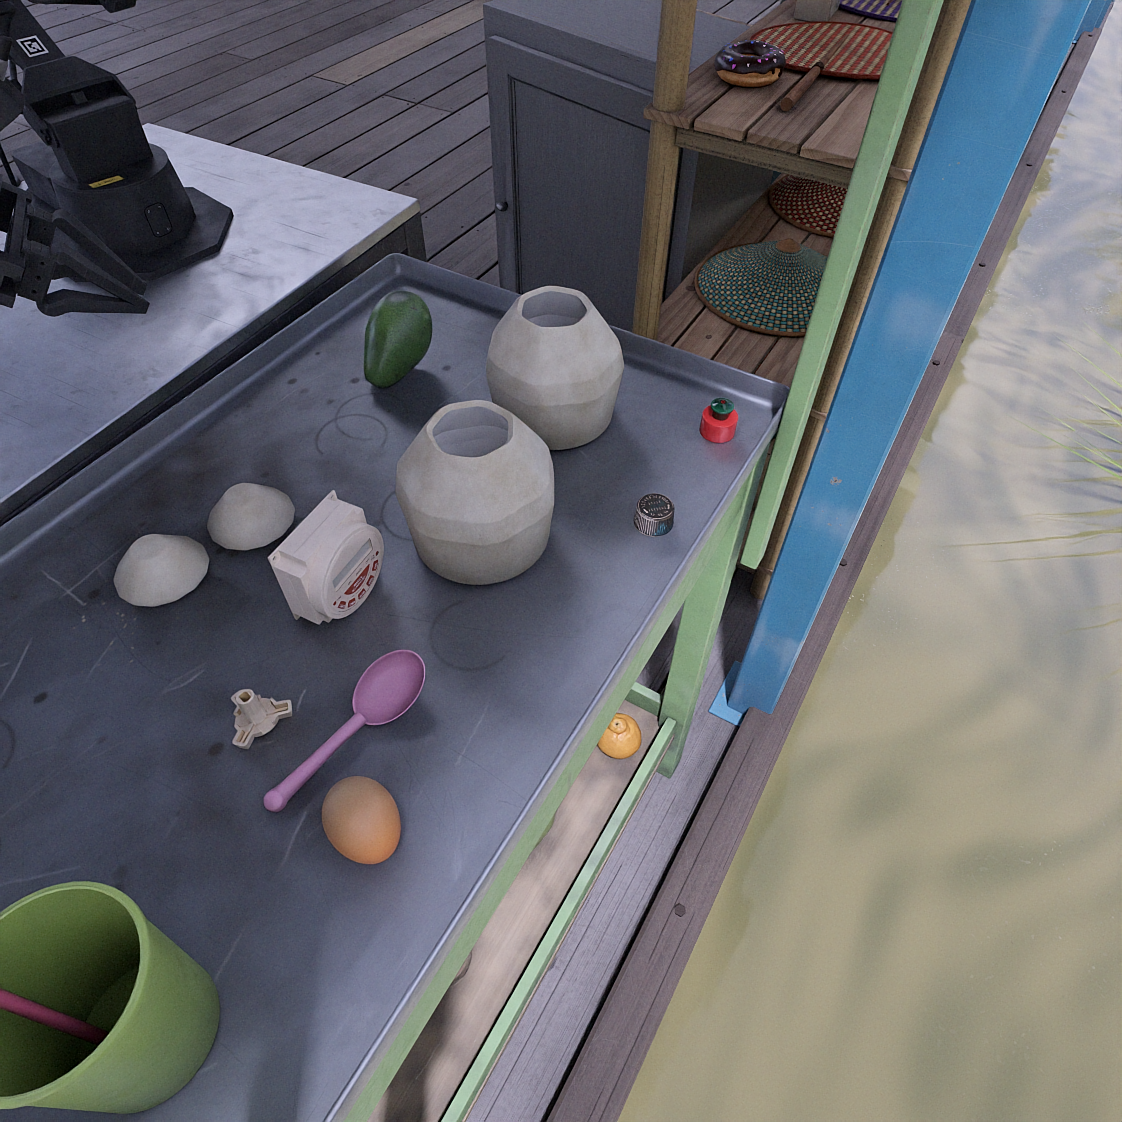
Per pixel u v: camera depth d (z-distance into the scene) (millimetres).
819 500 1013
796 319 1375
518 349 676
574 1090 1044
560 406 691
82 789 525
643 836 1312
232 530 649
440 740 550
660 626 705
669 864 1283
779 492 809
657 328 1330
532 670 587
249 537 651
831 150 984
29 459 685
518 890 1100
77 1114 412
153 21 3887
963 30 620
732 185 1641
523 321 670
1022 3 590
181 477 714
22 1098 317
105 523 678
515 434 578
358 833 467
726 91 1113
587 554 660
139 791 524
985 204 691
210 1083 421
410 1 4128
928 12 484
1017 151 654
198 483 710
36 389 746
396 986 451
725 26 1579
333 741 533
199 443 744
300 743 547
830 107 1070
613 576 645
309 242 926
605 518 687
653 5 1660
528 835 576
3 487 663
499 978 1029
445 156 2958
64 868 492
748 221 1638
